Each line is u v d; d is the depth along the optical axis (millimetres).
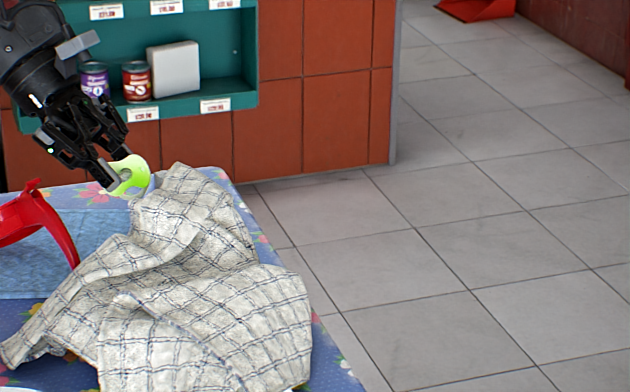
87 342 1143
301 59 3183
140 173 1371
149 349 1116
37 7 1349
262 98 3193
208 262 1257
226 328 1133
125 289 1211
